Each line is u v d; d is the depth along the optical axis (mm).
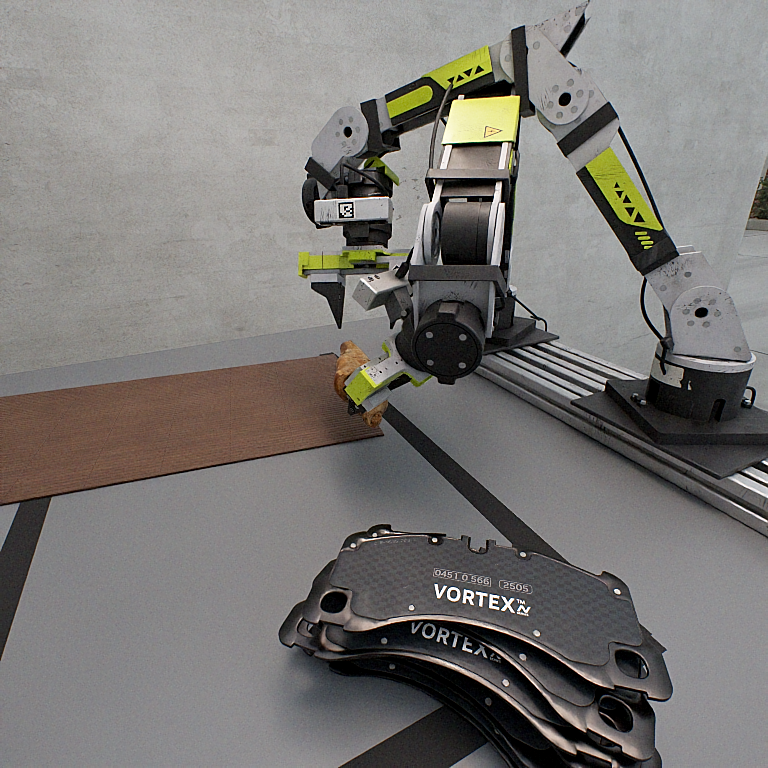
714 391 483
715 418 503
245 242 1531
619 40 1899
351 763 263
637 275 2492
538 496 481
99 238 1346
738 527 432
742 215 2722
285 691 302
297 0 1352
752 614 347
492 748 269
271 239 1565
